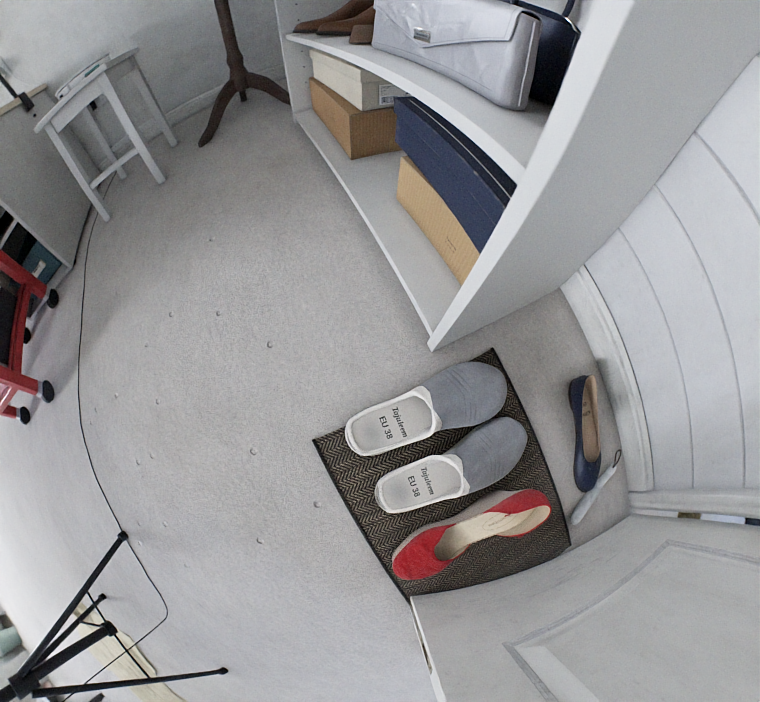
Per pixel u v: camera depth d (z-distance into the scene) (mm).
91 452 424
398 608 358
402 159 430
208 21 352
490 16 85
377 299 528
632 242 299
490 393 416
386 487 414
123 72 234
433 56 186
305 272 545
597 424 426
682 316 223
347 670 282
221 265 554
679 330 237
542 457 436
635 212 260
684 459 215
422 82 197
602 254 389
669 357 273
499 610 244
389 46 218
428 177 403
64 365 487
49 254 465
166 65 463
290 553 397
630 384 392
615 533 318
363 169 564
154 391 477
